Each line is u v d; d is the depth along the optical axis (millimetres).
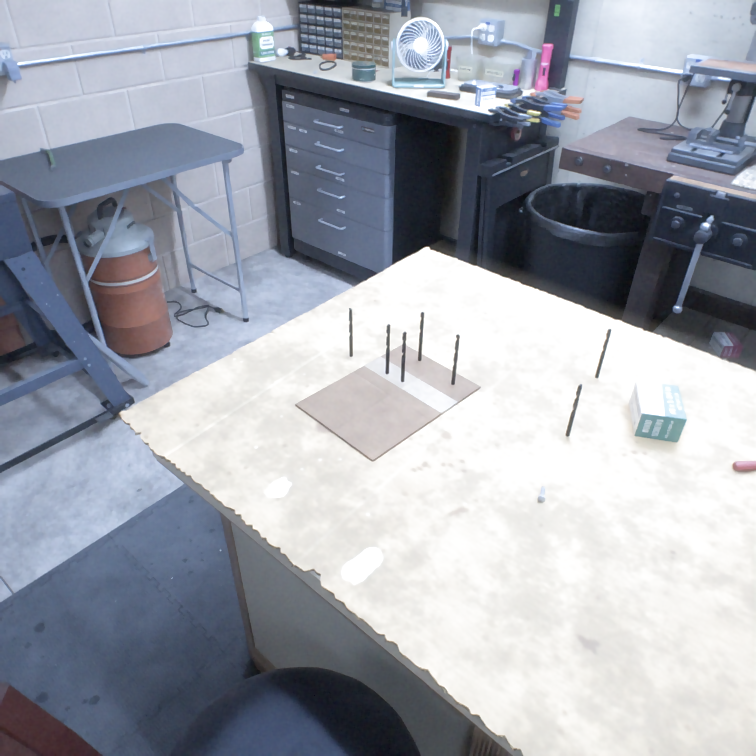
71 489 2251
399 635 813
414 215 3234
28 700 746
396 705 1221
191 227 3373
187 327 3127
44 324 2786
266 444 1099
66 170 2416
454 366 1208
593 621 833
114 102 2796
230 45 3114
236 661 1736
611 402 1206
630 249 2458
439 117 2622
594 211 2887
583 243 2433
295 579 1277
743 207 1936
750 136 2294
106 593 1903
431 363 1295
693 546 934
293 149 3294
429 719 1149
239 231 3627
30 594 1896
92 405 2630
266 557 1330
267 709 1007
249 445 1096
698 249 2025
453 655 792
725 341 2456
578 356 1330
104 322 2804
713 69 1993
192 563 1993
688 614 843
